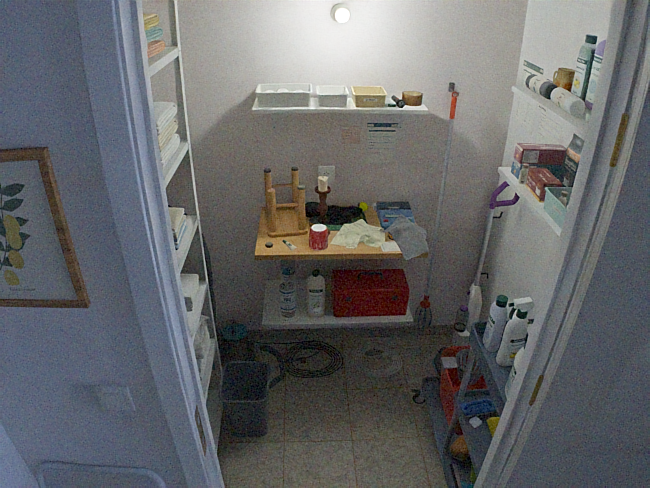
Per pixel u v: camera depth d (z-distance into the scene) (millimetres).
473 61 2141
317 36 2057
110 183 793
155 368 1021
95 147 769
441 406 2327
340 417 2438
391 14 2021
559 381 1042
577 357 1001
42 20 655
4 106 718
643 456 1177
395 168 2405
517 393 1213
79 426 1138
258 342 2902
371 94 2031
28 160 753
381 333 2951
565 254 984
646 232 831
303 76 2147
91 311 946
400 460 2214
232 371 2376
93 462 1222
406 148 2352
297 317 2443
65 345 992
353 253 2108
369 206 2495
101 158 769
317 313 2434
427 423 2404
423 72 2161
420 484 2099
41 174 767
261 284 2730
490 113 2275
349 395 2567
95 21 655
